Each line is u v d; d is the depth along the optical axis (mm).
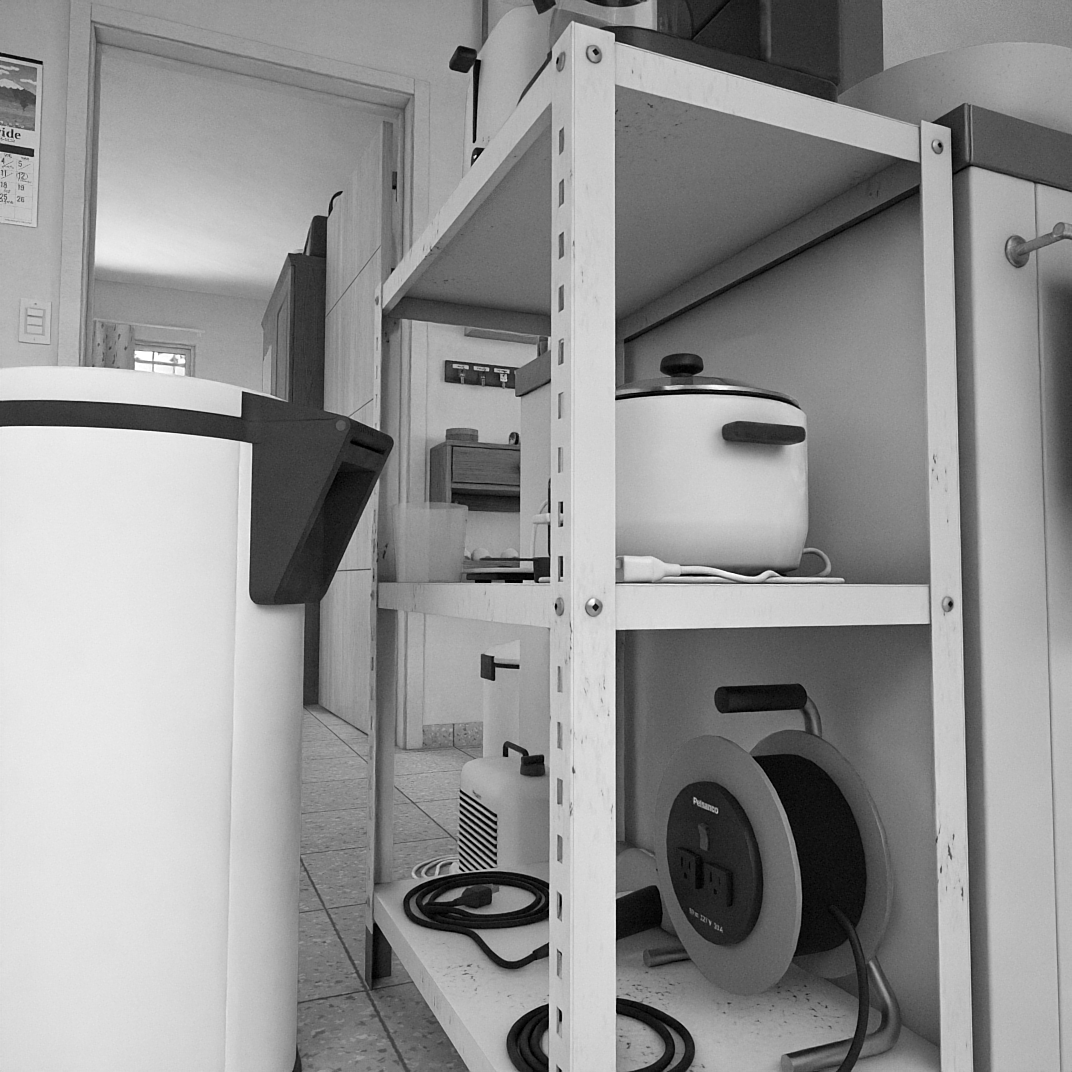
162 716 754
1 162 2348
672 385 733
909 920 800
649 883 994
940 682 723
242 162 4102
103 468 744
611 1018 590
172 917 752
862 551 866
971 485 751
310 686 3686
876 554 849
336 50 2730
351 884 1492
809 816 769
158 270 5528
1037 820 751
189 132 3830
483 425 2858
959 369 766
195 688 772
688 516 714
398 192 2877
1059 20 3049
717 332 1104
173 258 5322
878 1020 789
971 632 747
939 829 714
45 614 729
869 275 867
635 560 628
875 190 835
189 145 3944
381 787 1153
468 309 1233
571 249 608
